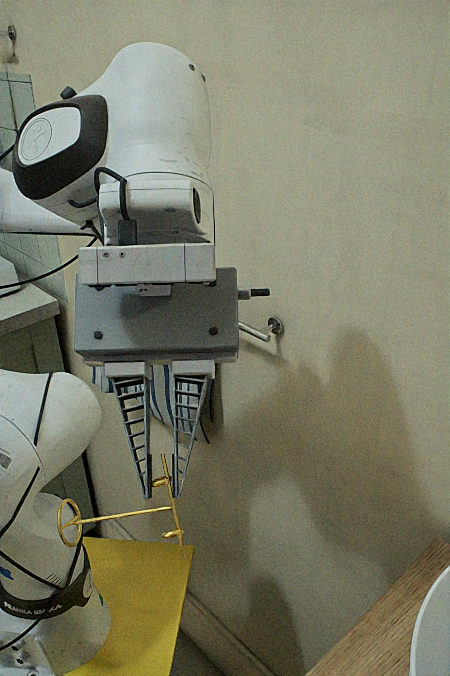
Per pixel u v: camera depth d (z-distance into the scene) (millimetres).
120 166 447
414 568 709
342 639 631
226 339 420
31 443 622
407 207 638
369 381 773
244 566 1228
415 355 702
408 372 719
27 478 613
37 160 468
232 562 1263
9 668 760
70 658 759
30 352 1452
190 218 401
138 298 427
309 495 965
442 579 375
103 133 455
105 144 455
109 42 926
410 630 637
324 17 626
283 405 930
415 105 587
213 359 439
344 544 941
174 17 797
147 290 418
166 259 380
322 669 602
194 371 429
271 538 1105
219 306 425
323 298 782
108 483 1664
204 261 380
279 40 682
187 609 1518
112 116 458
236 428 1056
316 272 774
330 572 1000
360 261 713
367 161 654
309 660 1168
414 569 708
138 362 431
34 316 1378
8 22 1147
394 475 801
